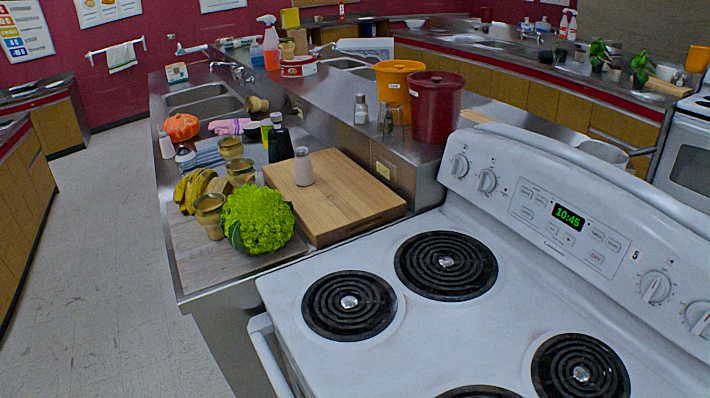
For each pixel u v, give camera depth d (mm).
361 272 820
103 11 3959
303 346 664
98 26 4020
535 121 1577
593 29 4880
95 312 1852
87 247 2391
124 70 4492
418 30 4249
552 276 757
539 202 710
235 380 959
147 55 4577
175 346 1689
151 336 1734
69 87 3750
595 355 567
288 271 842
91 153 3999
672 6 3754
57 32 3757
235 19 4993
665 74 2276
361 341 666
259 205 833
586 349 582
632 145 2242
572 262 652
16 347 1589
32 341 1628
